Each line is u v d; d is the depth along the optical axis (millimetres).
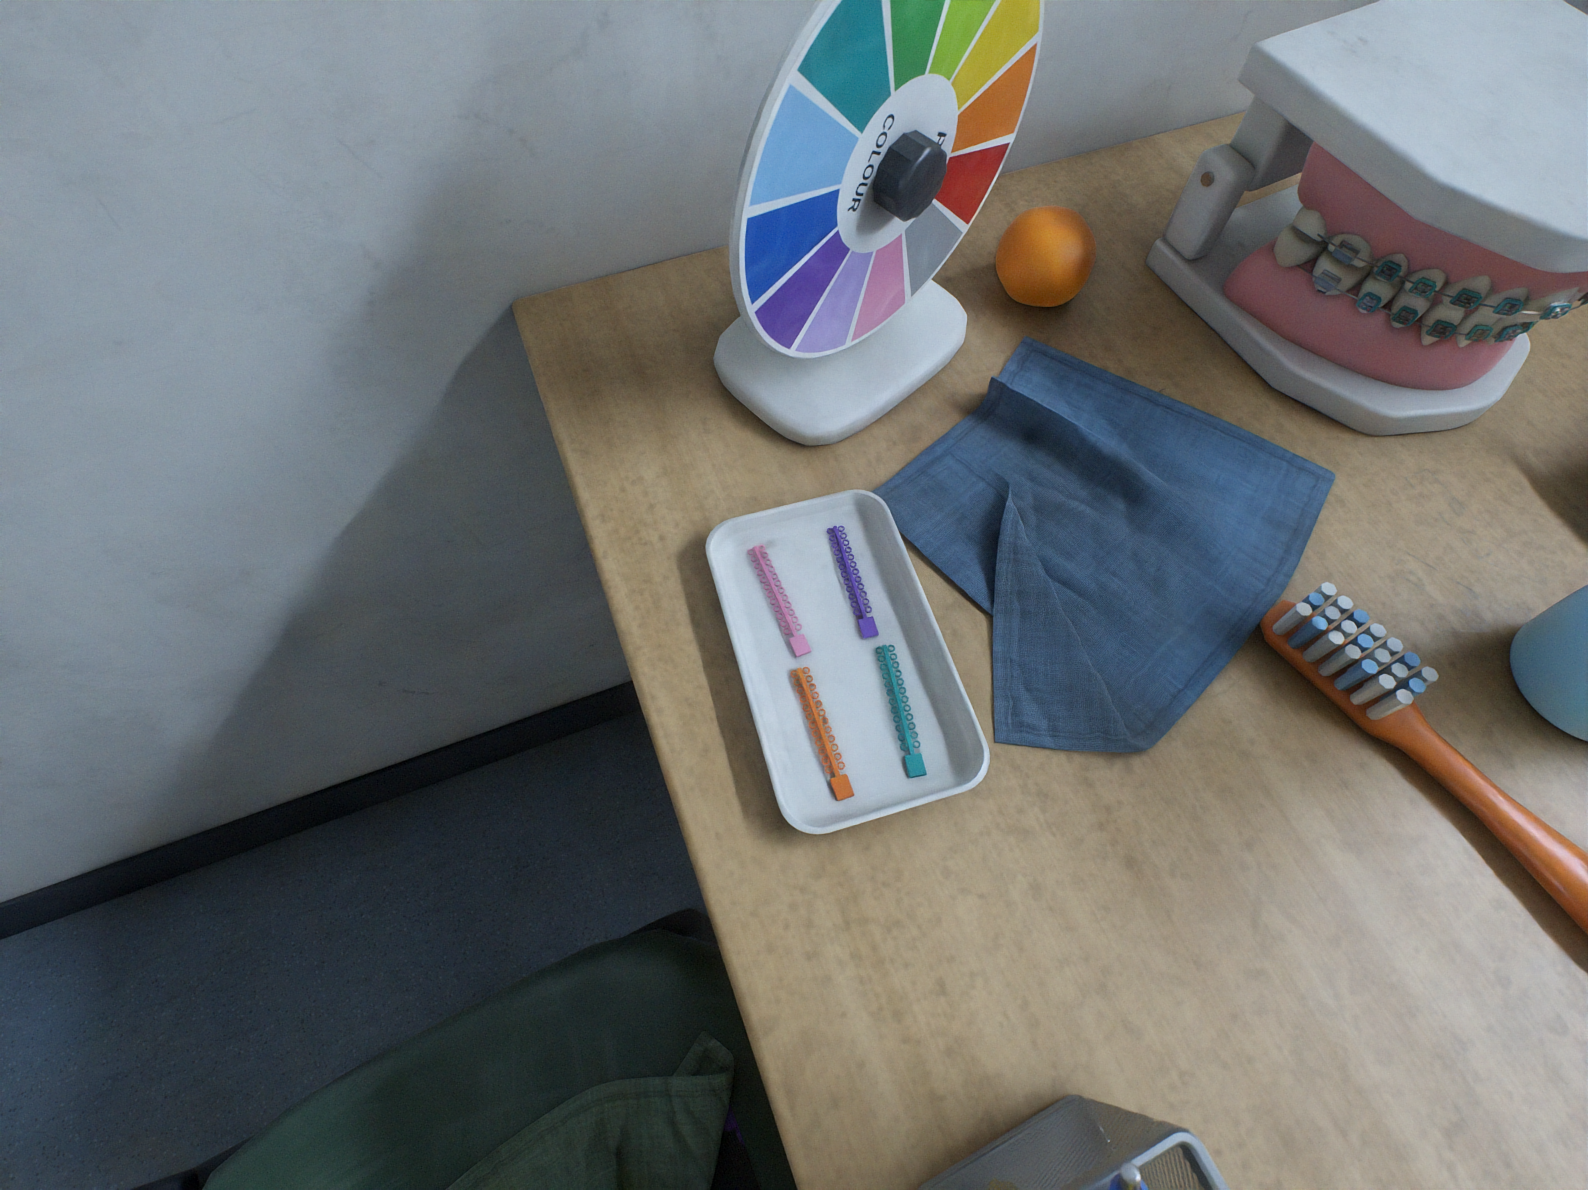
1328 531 440
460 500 660
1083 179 575
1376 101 383
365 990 999
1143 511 437
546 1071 538
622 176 475
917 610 405
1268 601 412
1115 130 588
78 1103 941
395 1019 985
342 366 512
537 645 911
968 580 419
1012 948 341
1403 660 370
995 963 339
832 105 310
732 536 425
